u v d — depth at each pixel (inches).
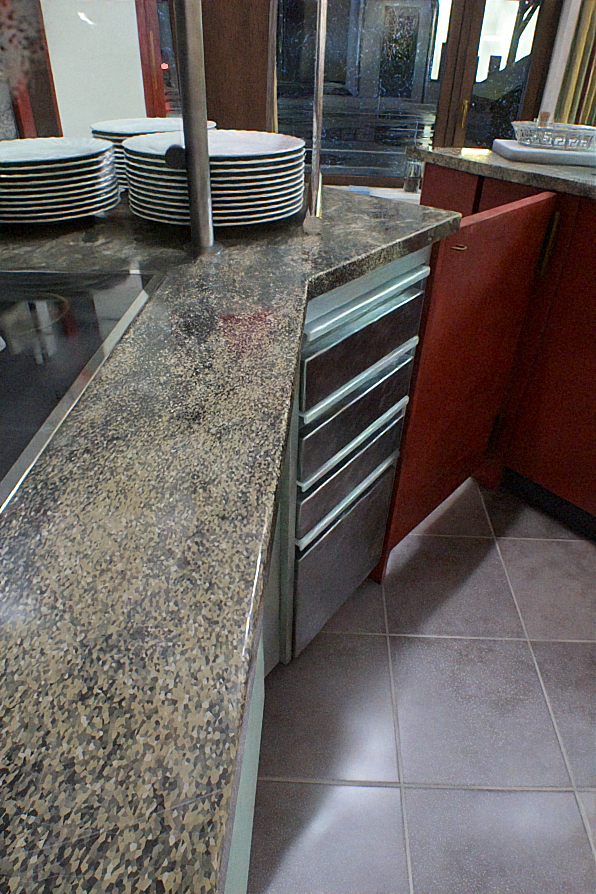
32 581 9.93
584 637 49.88
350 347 30.52
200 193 24.32
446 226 32.58
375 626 50.59
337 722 43.15
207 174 24.06
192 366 16.69
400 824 37.22
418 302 35.69
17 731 7.71
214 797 7.11
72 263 24.29
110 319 19.18
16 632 9.05
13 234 28.00
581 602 53.15
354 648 48.66
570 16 111.52
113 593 9.78
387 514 48.84
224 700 8.22
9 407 14.47
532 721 43.38
